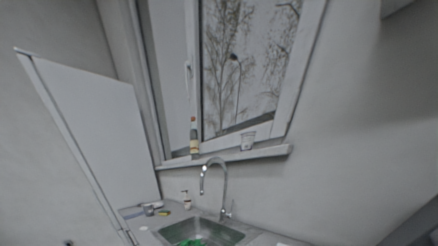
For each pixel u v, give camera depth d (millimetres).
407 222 248
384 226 335
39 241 1334
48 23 869
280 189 494
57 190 1252
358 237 381
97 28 996
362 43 260
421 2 210
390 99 262
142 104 1047
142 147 1109
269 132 488
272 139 505
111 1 808
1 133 937
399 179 291
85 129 852
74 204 1381
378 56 253
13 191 1087
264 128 495
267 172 505
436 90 227
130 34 849
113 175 1065
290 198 479
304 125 372
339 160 348
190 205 985
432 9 206
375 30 246
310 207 443
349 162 336
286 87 404
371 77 267
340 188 368
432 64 222
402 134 267
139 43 867
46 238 1359
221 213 710
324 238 448
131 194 1225
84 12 933
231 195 698
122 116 939
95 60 1056
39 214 1246
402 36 230
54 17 873
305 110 359
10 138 969
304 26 334
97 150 935
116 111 908
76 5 903
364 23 251
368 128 294
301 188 440
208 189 829
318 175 393
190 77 645
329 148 353
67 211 1370
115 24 874
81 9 921
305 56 352
